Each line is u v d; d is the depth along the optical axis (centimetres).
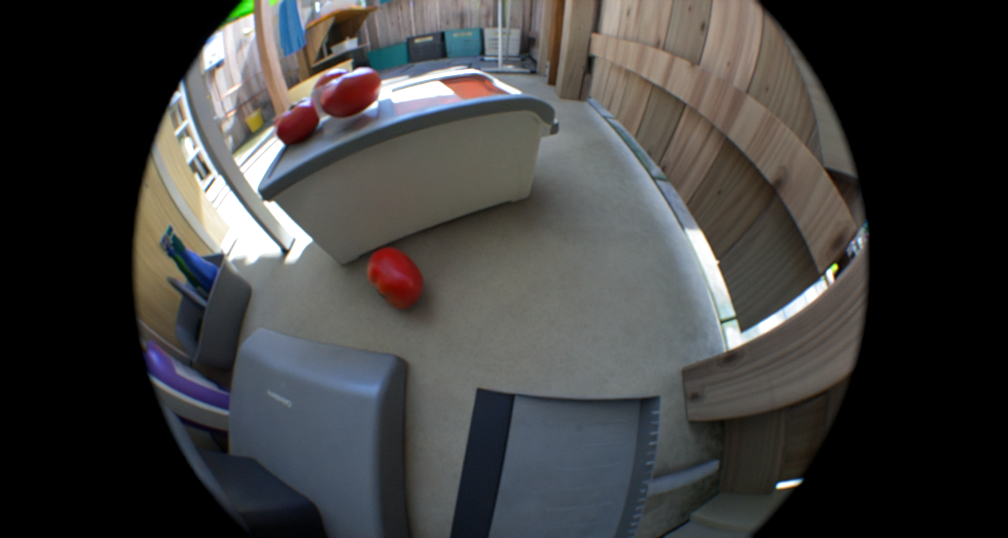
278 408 14.0
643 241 37.0
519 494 17.2
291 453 11.2
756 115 11.6
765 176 13.8
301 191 19.5
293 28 45.7
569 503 16.1
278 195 16.9
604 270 33.6
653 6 19.9
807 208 7.3
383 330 28.0
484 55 164.8
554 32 65.7
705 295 31.0
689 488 13.6
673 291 31.6
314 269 32.8
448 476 18.5
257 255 34.3
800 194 8.1
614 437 20.6
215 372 17.2
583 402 23.3
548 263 34.1
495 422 22.2
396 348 26.9
